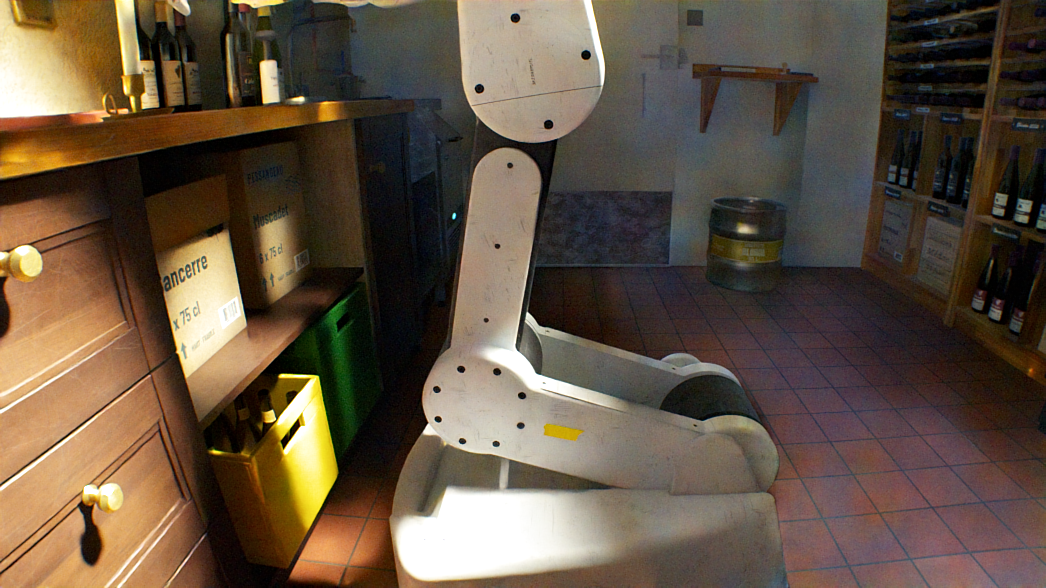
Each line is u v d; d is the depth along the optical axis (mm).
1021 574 891
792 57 2530
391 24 2602
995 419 1401
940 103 2099
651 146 2678
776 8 2453
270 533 851
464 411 714
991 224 1787
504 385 696
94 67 1046
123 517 517
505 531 657
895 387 1632
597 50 556
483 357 686
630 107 2620
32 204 408
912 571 936
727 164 2744
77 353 466
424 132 2034
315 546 1090
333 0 861
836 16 2436
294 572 1015
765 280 2513
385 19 2594
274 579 869
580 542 635
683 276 2774
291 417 939
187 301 837
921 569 937
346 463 1354
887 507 1122
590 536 644
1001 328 1788
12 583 381
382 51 2651
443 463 913
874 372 1738
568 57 559
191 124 612
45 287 431
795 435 1433
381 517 1187
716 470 692
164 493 593
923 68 2343
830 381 1702
